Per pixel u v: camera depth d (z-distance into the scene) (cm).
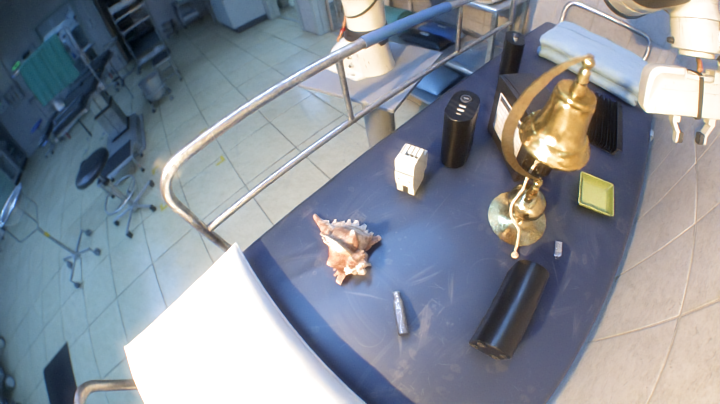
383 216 49.9
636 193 47.1
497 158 56.3
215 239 45.5
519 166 35.7
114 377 76.7
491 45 111.8
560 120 26.5
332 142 176.6
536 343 33.4
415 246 45.9
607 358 34.0
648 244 46.8
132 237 137.8
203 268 125.2
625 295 43.9
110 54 200.5
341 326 38.0
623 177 50.1
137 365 24.4
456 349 34.6
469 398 29.7
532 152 30.0
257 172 165.7
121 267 123.0
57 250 127.2
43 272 110.9
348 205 51.9
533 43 89.2
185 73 283.4
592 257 40.4
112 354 85.5
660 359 20.8
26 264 112.0
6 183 166.2
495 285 40.1
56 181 188.2
